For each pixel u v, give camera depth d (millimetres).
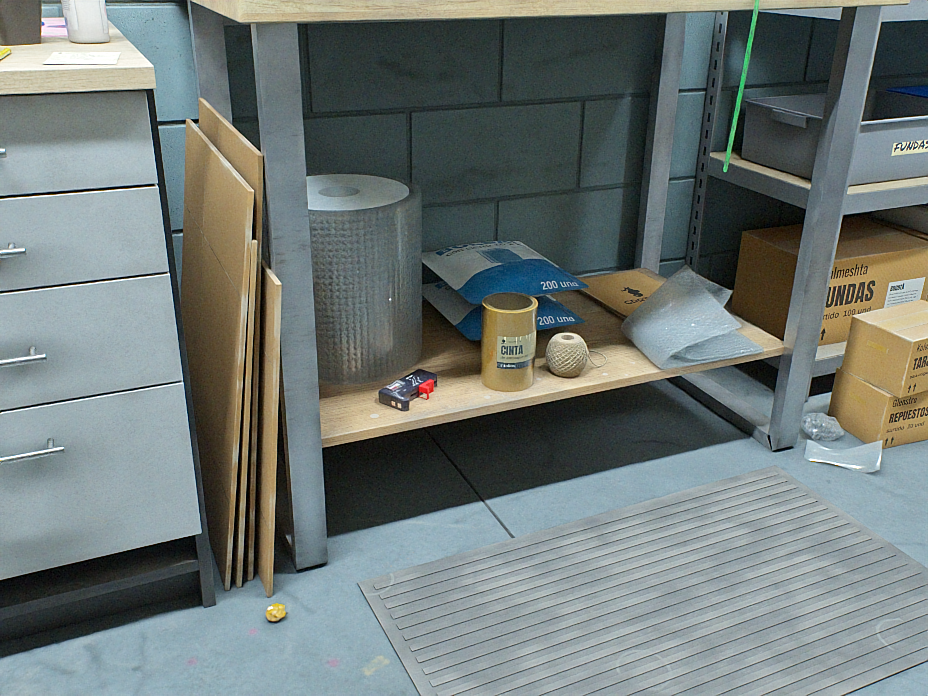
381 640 1309
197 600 1383
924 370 1758
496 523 1570
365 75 1756
